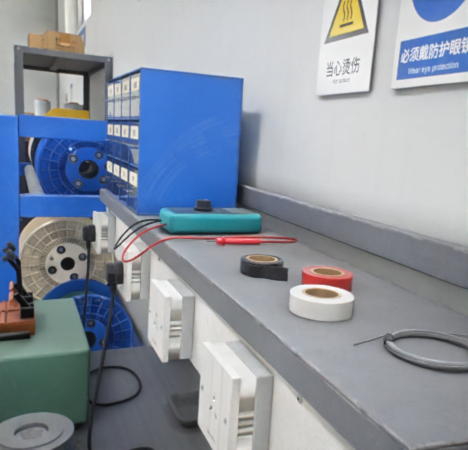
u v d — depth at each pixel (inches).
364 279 26.58
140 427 46.36
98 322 72.34
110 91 52.74
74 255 98.73
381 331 19.47
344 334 18.91
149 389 52.94
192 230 35.07
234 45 50.75
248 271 25.61
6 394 42.79
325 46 35.23
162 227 37.22
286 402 18.65
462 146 24.94
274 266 25.44
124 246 38.47
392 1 29.61
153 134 41.03
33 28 240.01
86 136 62.89
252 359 20.61
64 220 97.11
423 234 27.24
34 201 62.10
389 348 17.58
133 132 42.75
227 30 52.41
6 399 42.86
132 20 94.26
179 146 41.89
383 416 13.55
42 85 244.67
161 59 76.18
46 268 97.42
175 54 69.50
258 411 19.49
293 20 39.98
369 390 14.86
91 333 75.74
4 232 61.49
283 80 41.45
